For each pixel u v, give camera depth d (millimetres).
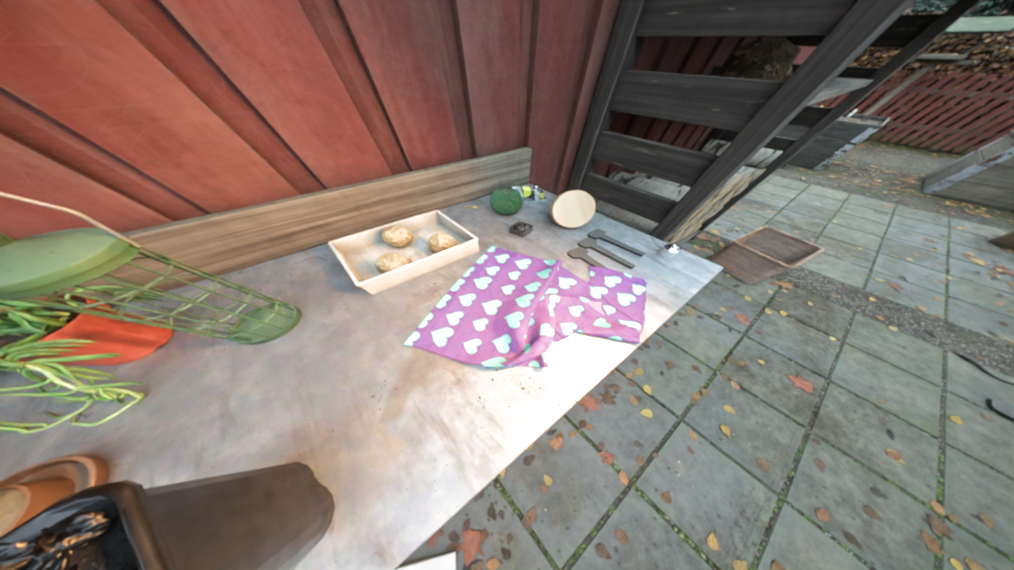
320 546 184
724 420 894
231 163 316
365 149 394
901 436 866
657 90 500
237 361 289
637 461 799
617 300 367
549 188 799
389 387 270
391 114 376
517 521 695
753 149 442
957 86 3238
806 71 349
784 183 2517
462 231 443
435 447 231
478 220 531
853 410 926
